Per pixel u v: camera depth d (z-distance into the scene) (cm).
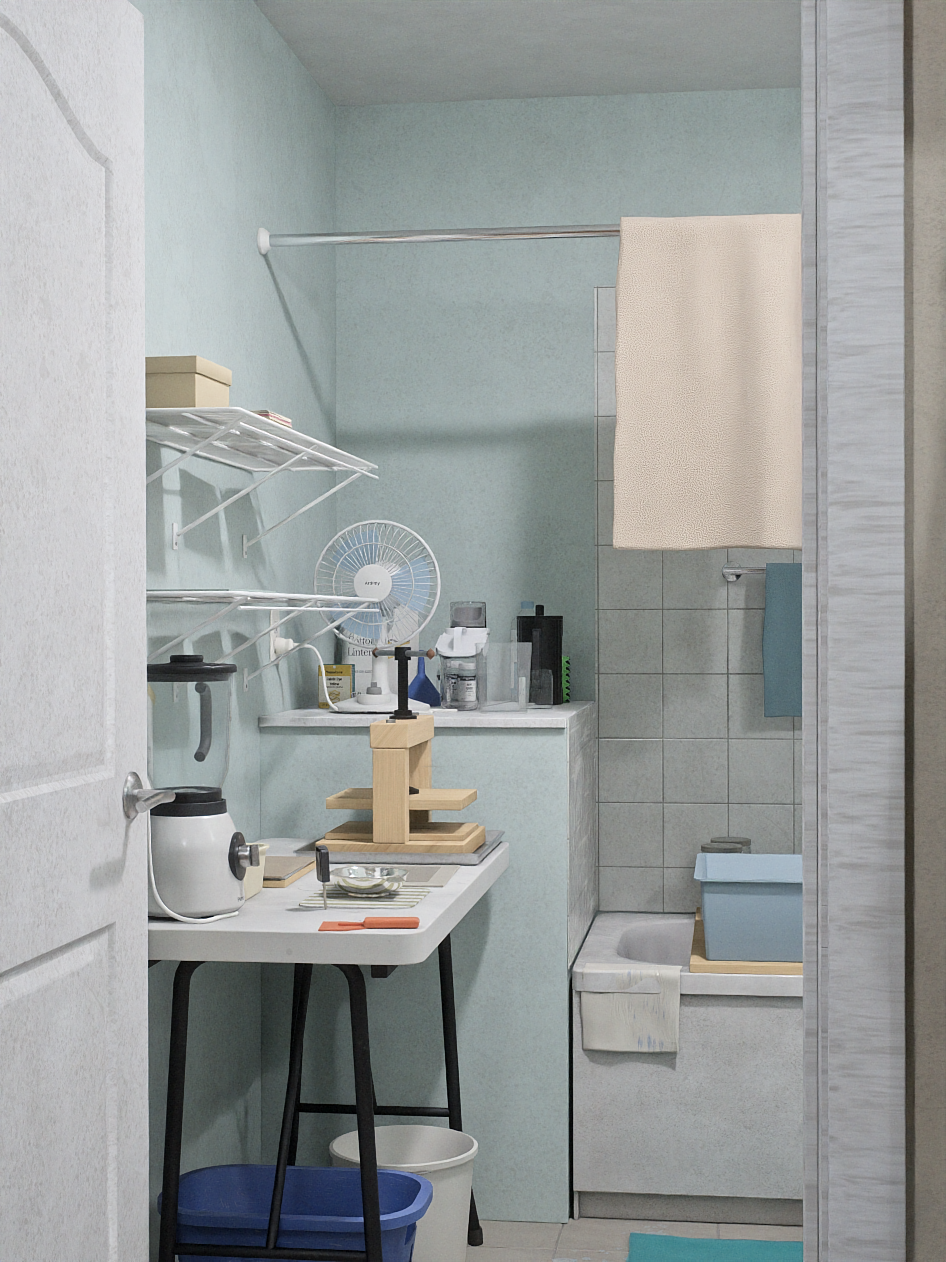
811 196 149.9
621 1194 377.9
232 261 362.7
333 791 380.8
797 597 435.0
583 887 411.2
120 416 251.6
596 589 449.1
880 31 142.7
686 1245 359.6
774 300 364.1
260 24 384.7
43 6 226.2
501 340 452.0
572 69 427.3
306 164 426.1
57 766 231.4
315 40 405.3
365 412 456.6
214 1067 348.9
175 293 325.4
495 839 355.8
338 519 457.7
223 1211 309.1
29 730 222.2
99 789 243.8
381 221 455.7
